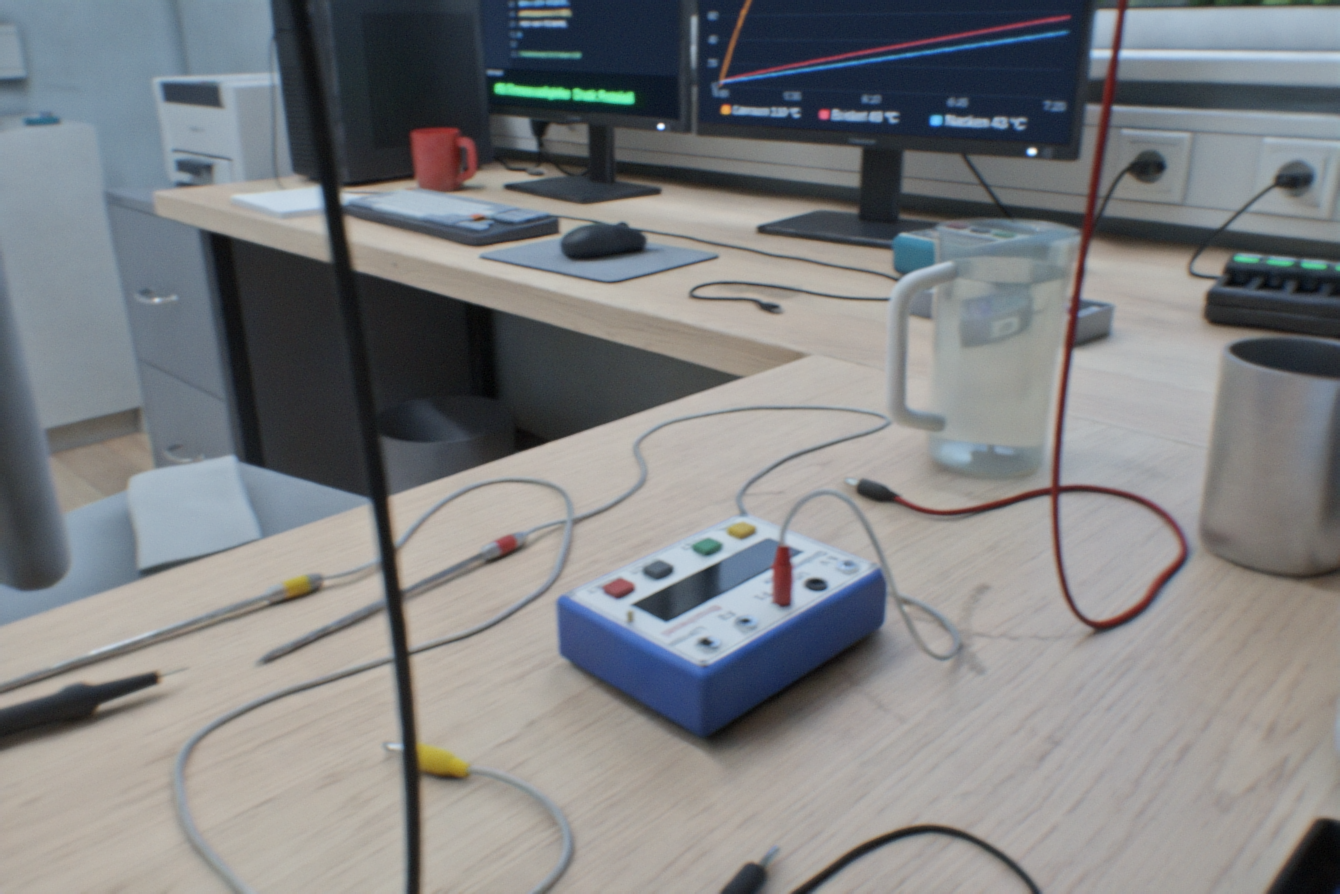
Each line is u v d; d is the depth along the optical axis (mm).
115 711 456
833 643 477
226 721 449
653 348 1077
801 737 435
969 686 467
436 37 1944
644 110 1628
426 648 500
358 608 534
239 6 2930
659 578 486
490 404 2205
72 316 2745
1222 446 560
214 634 513
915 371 882
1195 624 512
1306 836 348
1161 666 480
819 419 779
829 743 431
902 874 365
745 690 438
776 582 456
